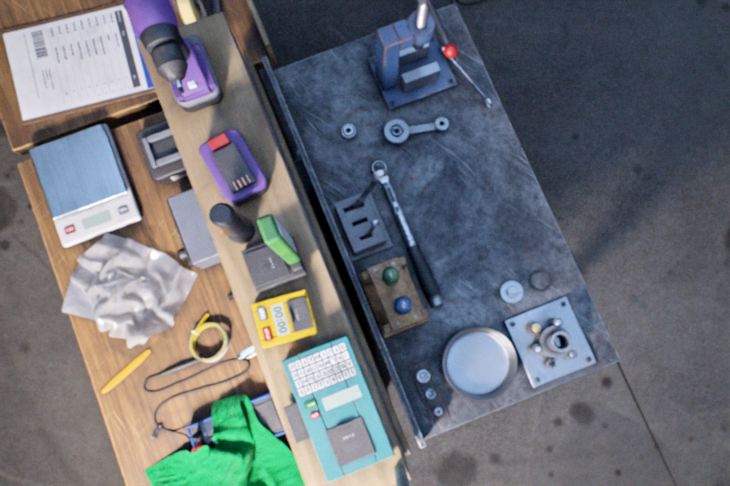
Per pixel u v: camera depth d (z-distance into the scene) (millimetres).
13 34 1488
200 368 1374
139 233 1419
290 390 1073
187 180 1437
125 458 1346
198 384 1368
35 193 1434
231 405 1323
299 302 1071
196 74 1077
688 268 2304
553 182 2355
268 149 1137
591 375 2248
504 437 2217
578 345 1369
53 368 2261
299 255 1038
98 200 1397
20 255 2323
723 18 2449
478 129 1452
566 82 2414
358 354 1081
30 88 1468
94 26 1490
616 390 2240
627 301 2287
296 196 1124
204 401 1363
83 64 1476
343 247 1331
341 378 1035
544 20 2452
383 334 1371
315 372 1038
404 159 1442
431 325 1385
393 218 1422
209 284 1401
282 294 1097
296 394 1032
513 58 2429
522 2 2464
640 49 2432
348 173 1438
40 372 2259
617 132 2383
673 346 2262
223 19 1175
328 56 1481
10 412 2239
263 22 2456
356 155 1444
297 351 1082
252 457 1297
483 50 2435
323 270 1103
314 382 1035
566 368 1362
